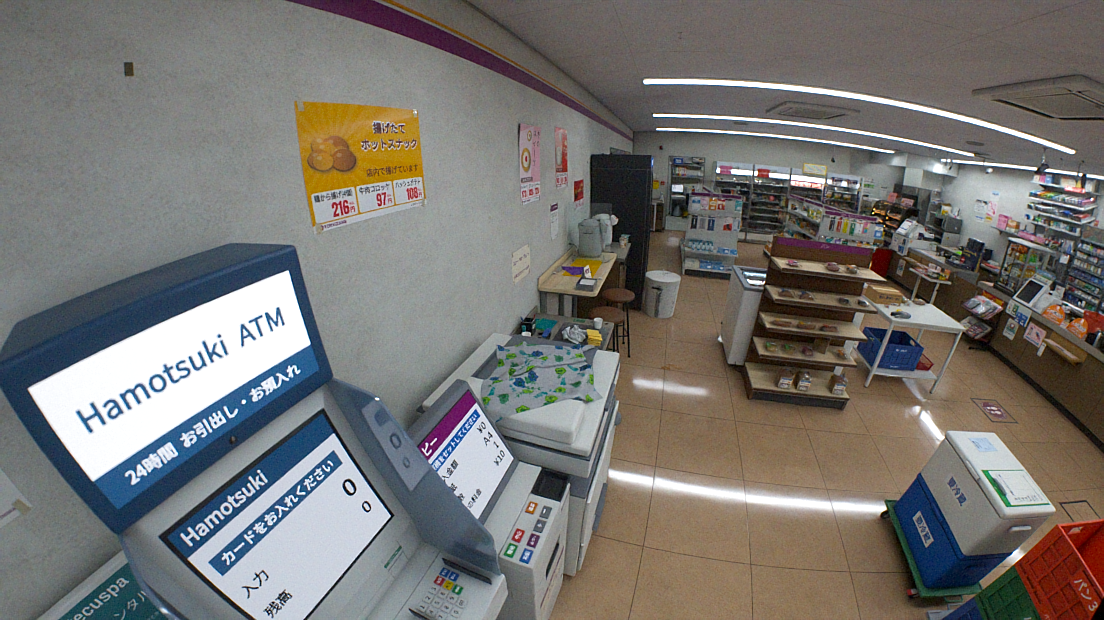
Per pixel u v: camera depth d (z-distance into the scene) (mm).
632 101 3963
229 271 406
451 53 1242
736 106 3649
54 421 184
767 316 2480
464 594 659
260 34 562
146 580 206
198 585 313
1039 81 580
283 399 505
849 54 1332
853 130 3725
